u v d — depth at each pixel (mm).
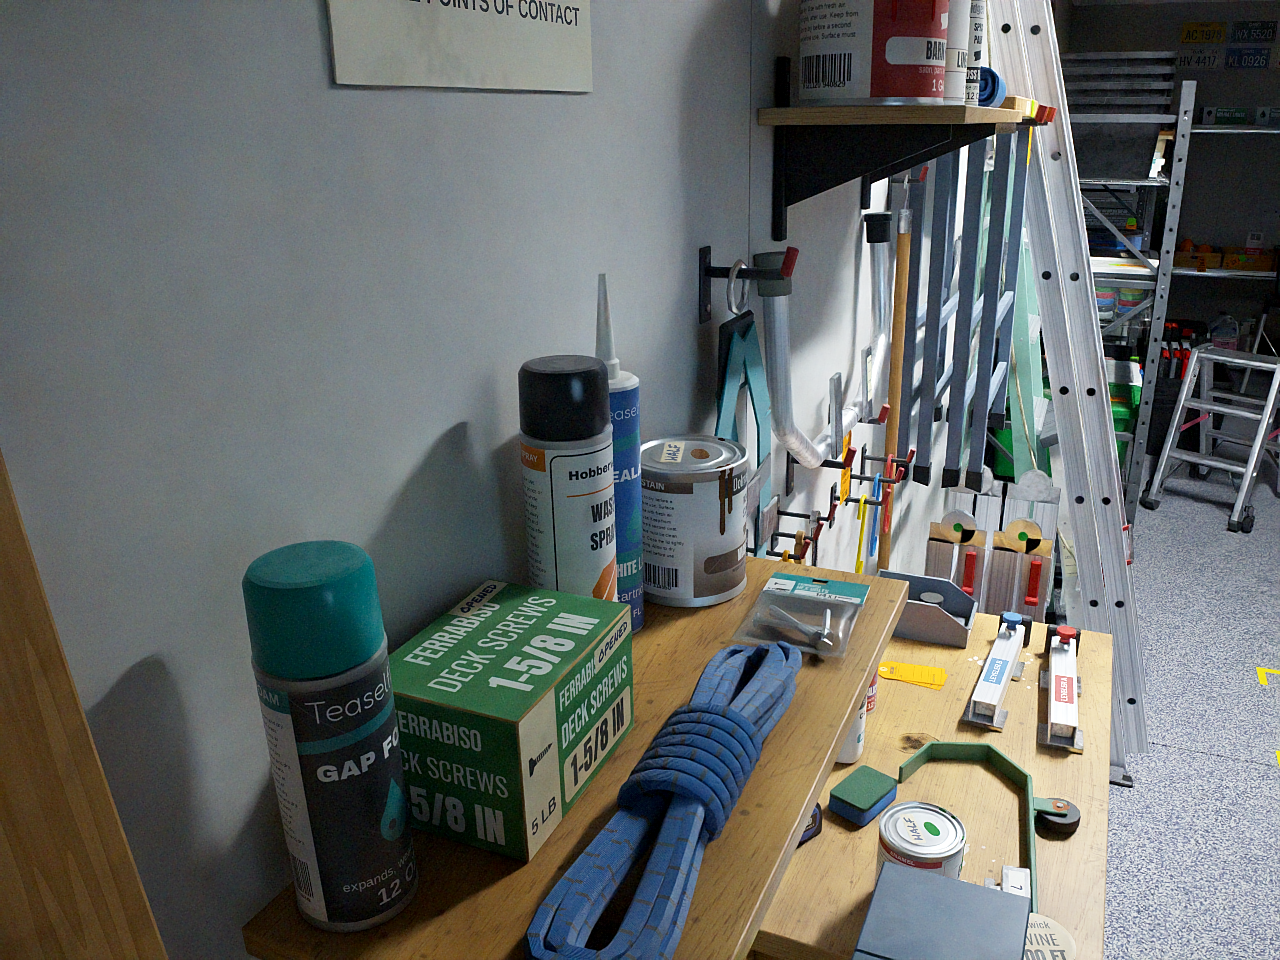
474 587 720
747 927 514
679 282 1000
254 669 473
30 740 351
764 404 1151
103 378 423
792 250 1003
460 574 701
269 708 474
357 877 503
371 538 605
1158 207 7781
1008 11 2349
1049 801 1425
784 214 1249
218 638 502
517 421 746
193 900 505
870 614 839
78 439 416
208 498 485
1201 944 2265
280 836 561
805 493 1577
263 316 503
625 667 662
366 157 558
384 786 501
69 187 397
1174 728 3095
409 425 626
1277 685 3307
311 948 503
